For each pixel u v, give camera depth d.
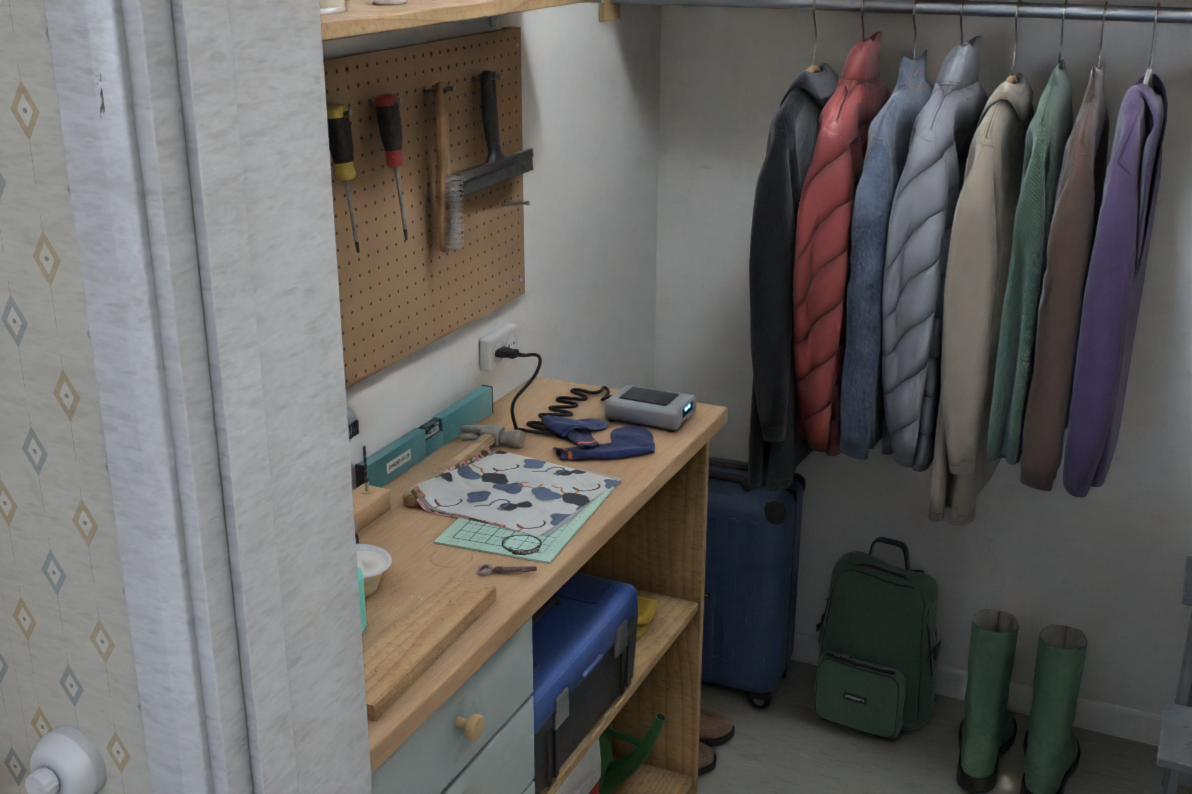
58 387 1.037
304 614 1.169
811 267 2.406
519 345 2.534
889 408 2.447
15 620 1.154
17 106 0.962
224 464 1.029
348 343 1.972
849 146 2.333
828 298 2.398
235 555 1.056
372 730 1.477
